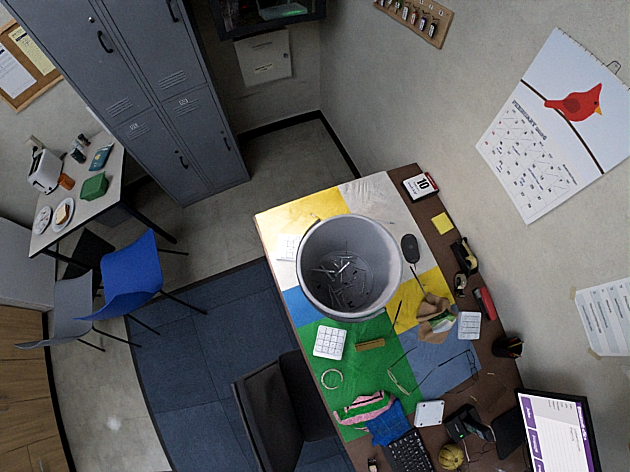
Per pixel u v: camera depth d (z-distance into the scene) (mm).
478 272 865
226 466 1147
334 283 857
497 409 665
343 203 970
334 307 828
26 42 510
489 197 699
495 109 530
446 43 561
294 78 1628
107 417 1195
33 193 1213
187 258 1665
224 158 1531
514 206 604
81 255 1663
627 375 268
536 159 461
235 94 1561
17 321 1076
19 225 1226
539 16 273
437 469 598
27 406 869
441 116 764
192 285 1593
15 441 662
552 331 537
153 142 1140
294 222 943
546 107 372
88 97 705
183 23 669
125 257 1196
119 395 1275
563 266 470
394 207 963
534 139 443
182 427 1234
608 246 326
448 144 797
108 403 1240
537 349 609
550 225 488
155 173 1346
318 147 1990
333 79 1487
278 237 896
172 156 1302
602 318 357
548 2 238
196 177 1567
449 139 780
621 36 161
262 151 1985
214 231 1736
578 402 351
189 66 864
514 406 659
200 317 1520
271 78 1461
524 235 595
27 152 950
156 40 676
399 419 672
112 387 1292
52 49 451
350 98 1392
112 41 575
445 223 931
